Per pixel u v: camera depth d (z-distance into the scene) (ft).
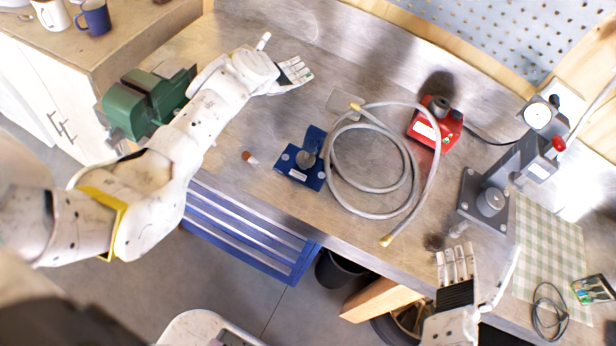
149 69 2.749
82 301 3.970
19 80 3.301
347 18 2.901
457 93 3.004
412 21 2.701
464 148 2.999
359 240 2.304
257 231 3.417
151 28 2.881
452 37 2.635
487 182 2.640
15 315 0.233
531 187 2.964
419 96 3.242
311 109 2.837
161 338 3.012
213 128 1.670
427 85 3.105
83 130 3.509
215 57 2.966
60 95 3.019
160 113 2.346
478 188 2.710
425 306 4.875
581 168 2.810
